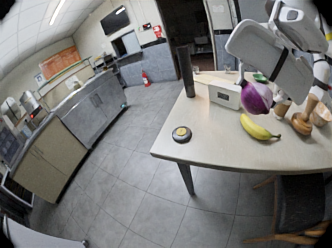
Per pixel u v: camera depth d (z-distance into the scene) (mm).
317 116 145
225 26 1357
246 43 118
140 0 1389
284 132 231
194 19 3538
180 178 957
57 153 1018
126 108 2233
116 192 985
